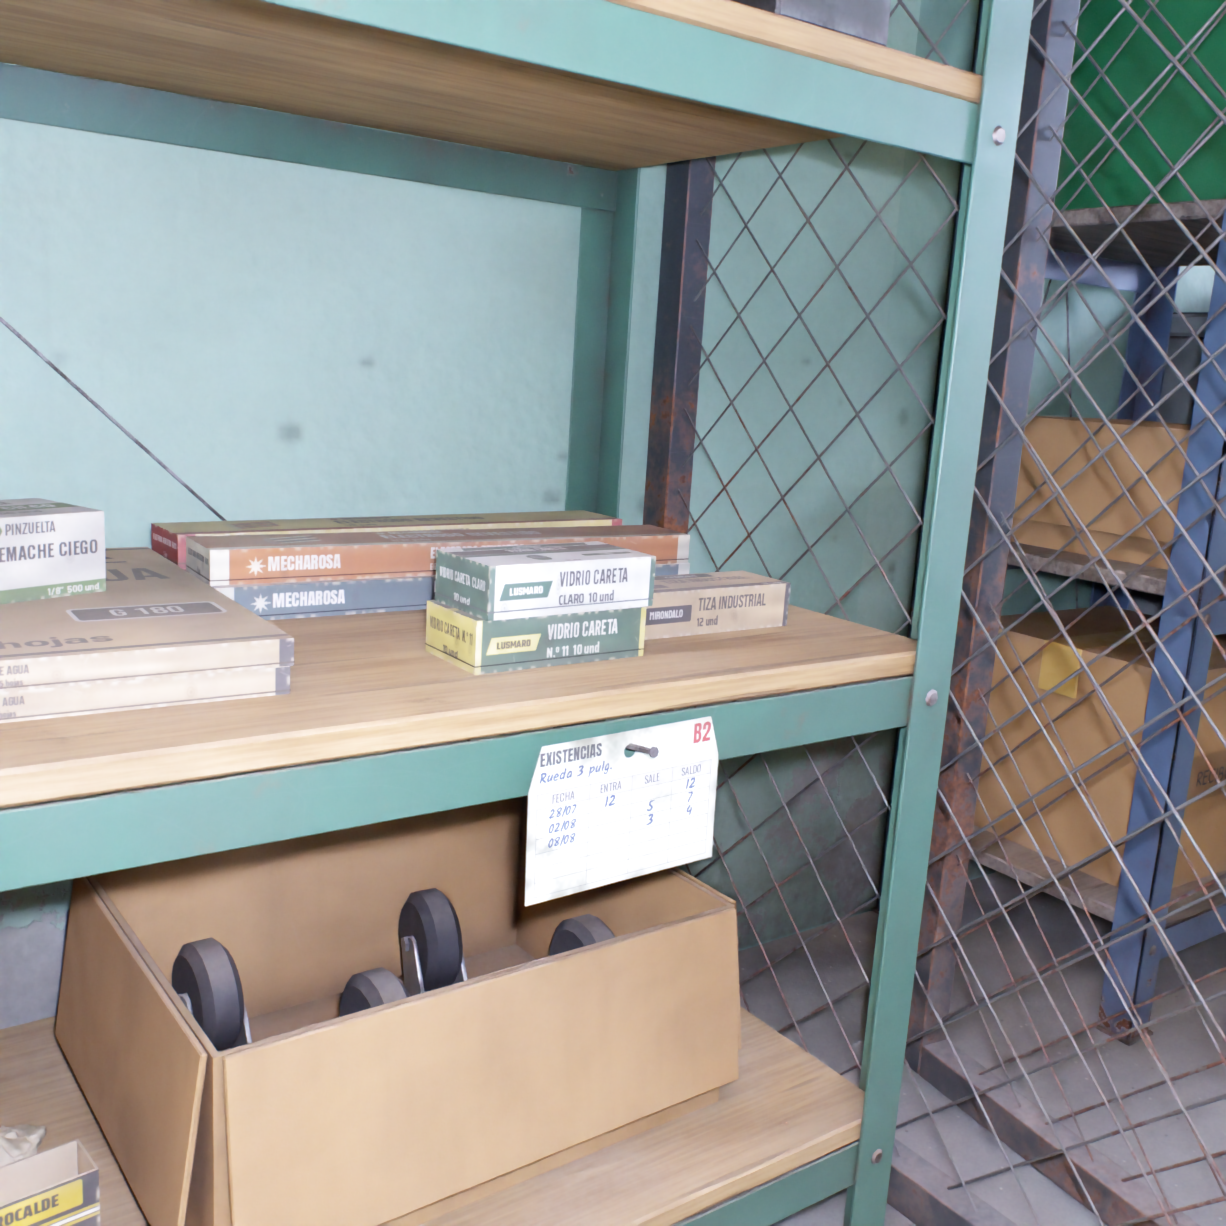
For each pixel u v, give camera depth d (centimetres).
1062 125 92.5
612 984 76.5
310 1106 64.6
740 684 69.6
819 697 73.6
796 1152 81.5
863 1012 125.0
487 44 52.7
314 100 83.2
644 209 109.2
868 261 126.8
